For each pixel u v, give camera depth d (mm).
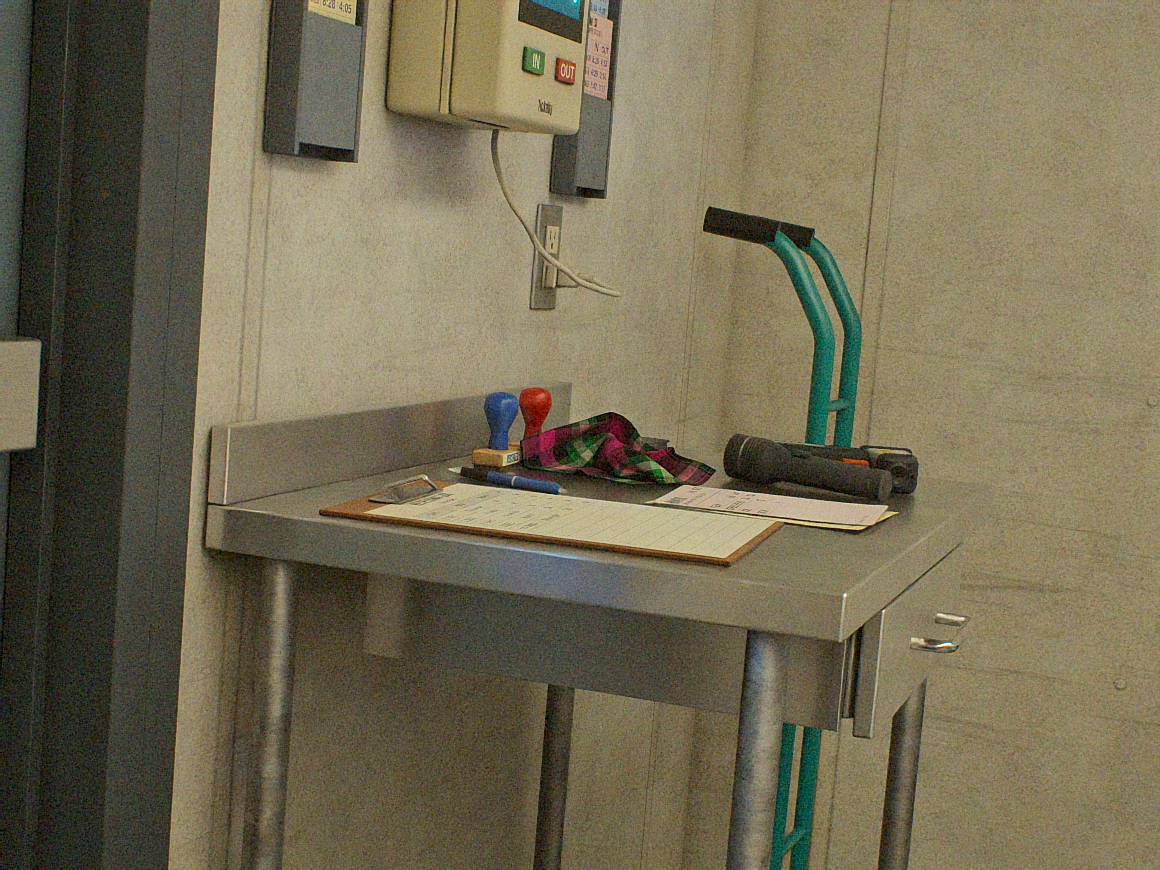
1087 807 2685
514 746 2138
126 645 1330
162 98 1297
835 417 2770
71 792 1338
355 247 1625
